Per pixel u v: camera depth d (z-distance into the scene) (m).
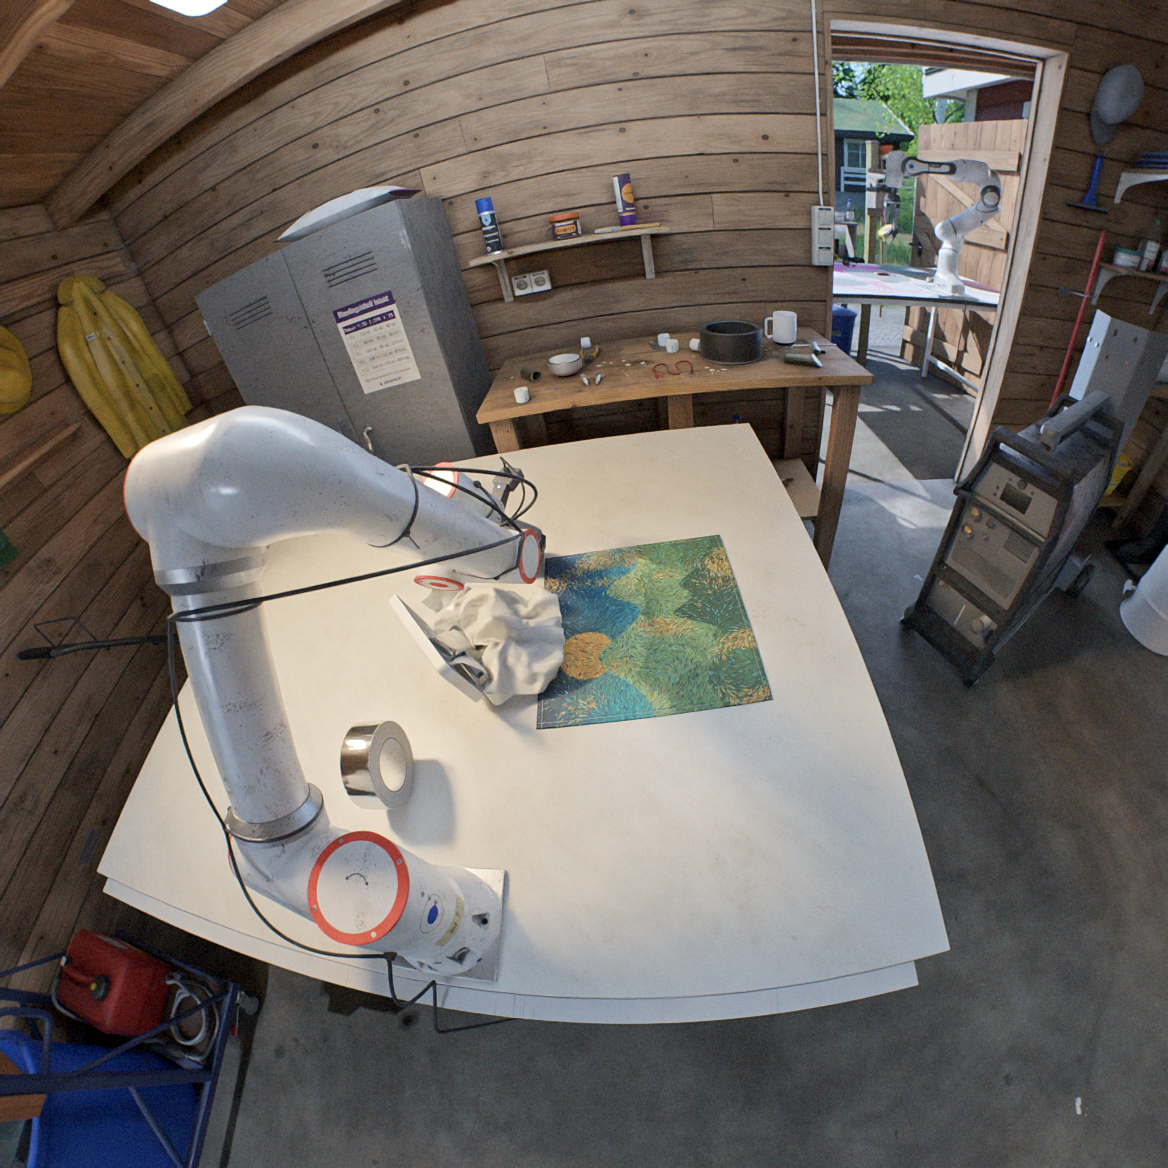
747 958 0.438
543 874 0.555
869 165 2.472
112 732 1.220
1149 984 0.553
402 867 0.379
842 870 0.484
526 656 0.743
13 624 0.892
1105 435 1.015
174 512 0.293
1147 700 1.059
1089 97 0.703
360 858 0.388
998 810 1.033
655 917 0.495
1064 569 1.345
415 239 1.087
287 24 0.635
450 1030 0.446
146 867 0.586
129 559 1.383
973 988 0.737
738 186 1.218
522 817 0.617
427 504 0.436
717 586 0.856
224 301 1.093
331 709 0.803
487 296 1.544
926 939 0.394
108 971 0.731
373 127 1.057
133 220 1.108
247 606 0.368
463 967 0.454
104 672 1.227
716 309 1.557
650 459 1.211
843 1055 0.728
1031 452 0.843
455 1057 0.863
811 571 0.845
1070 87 0.703
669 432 1.303
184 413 1.584
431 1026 0.926
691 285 1.498
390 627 0.932
